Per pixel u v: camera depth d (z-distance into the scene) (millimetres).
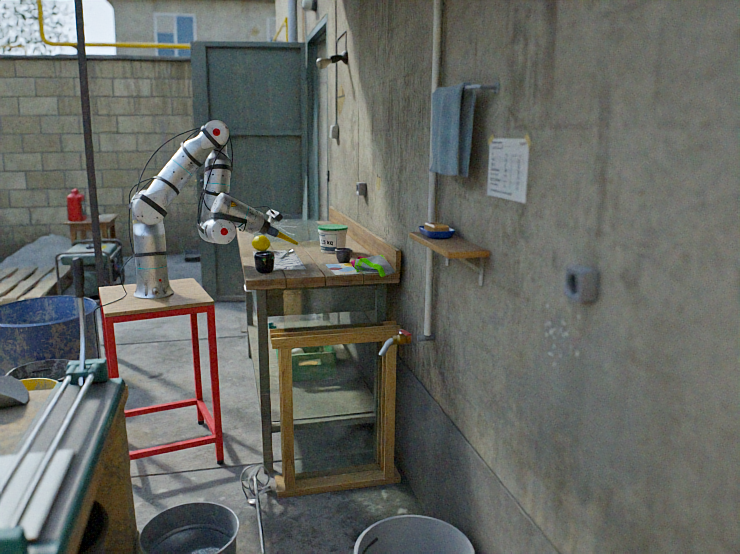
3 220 6375
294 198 4851
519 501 1471
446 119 1608
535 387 1371
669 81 906
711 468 858
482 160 1594
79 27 3249
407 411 2361
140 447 2632
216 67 4565
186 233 6908
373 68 2659
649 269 976
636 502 1030
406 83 2203
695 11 843
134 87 6405
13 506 1037
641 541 1018
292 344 2145
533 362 1376
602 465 1126
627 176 1019
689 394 898
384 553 1797
